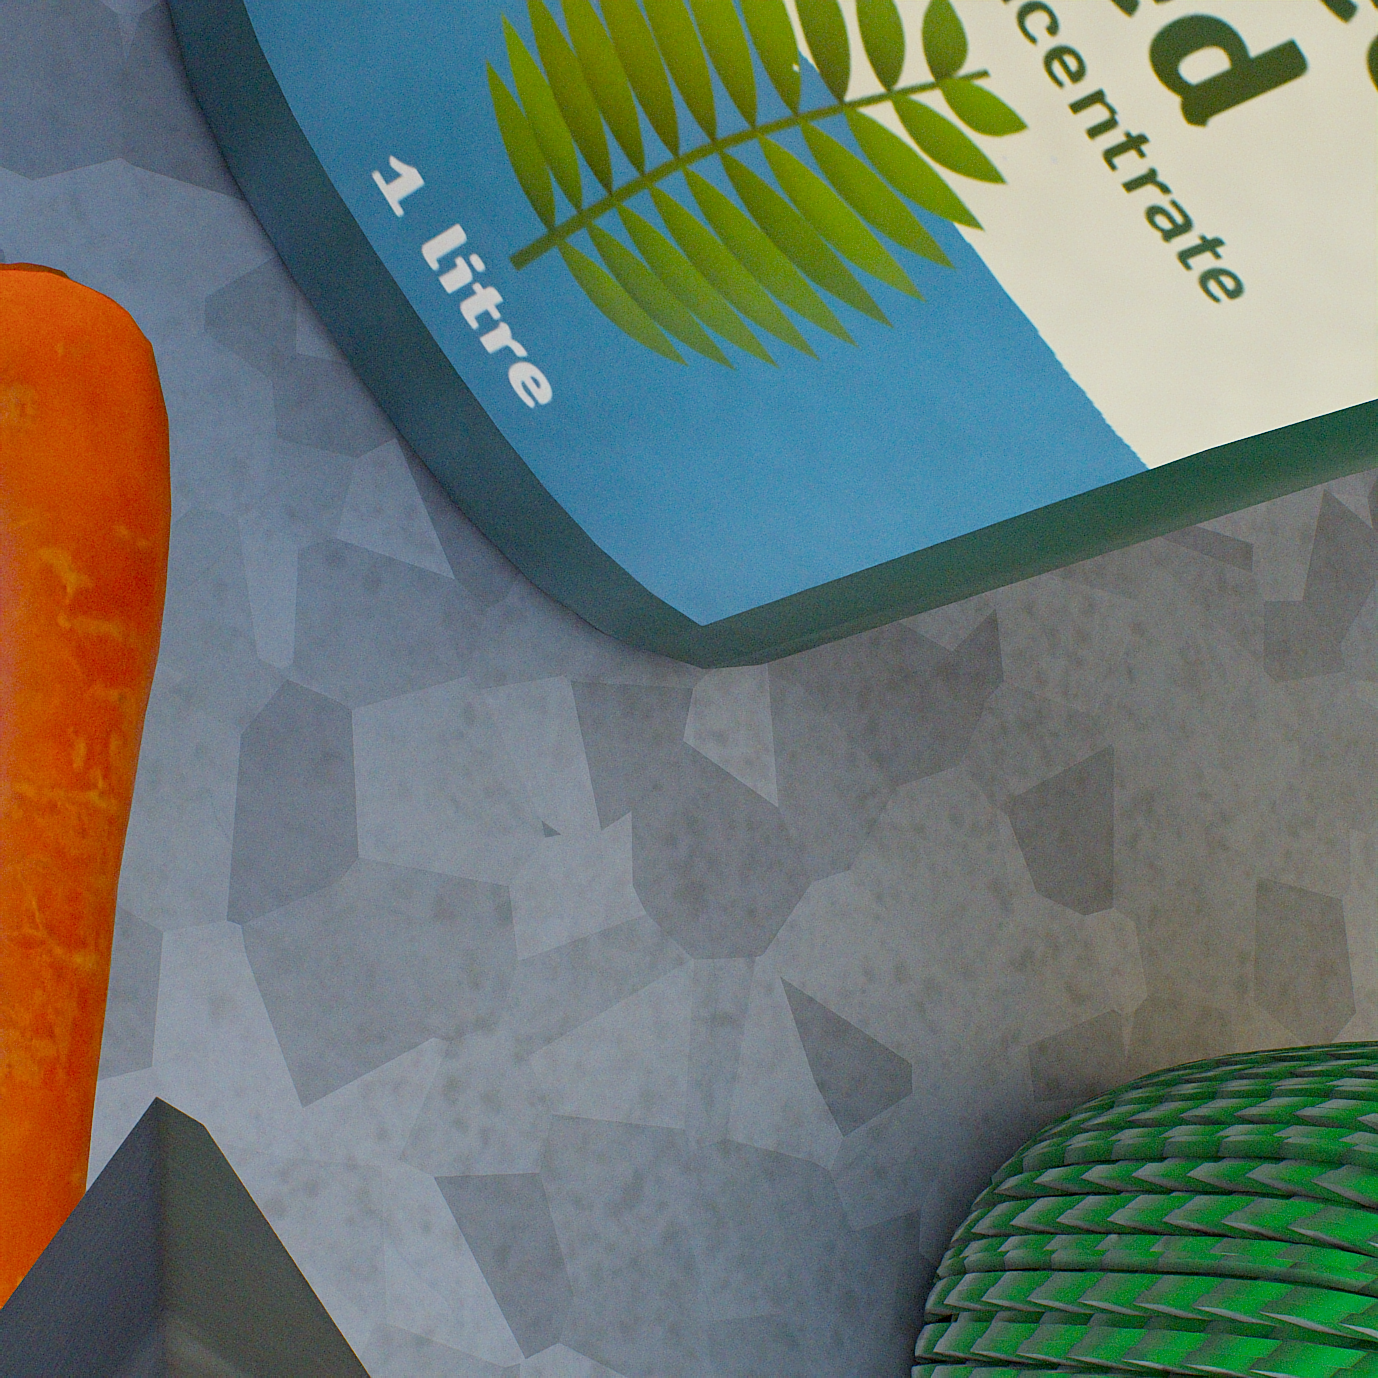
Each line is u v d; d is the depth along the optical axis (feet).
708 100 0.697
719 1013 0.932
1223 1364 0.799
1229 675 1.074
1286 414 0.658
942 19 0.629
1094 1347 0.843
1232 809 1.066
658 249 0.744
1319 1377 0.776
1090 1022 1.015
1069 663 1.033
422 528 0.898
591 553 0.866
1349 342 0.623
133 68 0.868
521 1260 0.881
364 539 0.887
